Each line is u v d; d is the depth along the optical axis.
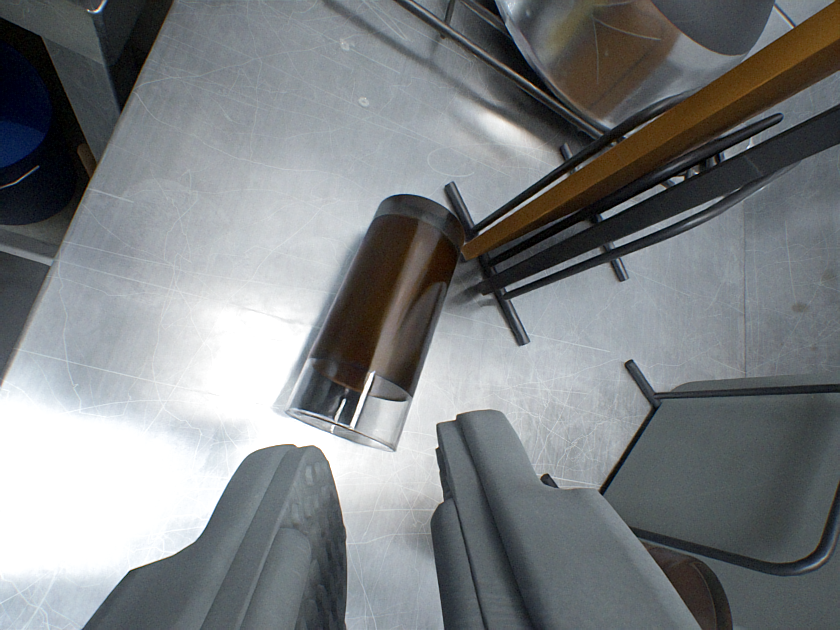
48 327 0.206
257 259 0.255
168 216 0.237
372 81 0.311
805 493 0.240
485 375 0.314
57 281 0.210
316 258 0.271
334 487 0.069
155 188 0.237
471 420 0.059
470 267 0.324
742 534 0.243
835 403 0.275
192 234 0.241
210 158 0.252
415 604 0.264
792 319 0.441
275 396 0.247
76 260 0.215
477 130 0.349
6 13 0.248
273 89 0.276
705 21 0.308
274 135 0.272
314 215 0.275
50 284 0.209
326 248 0.275
